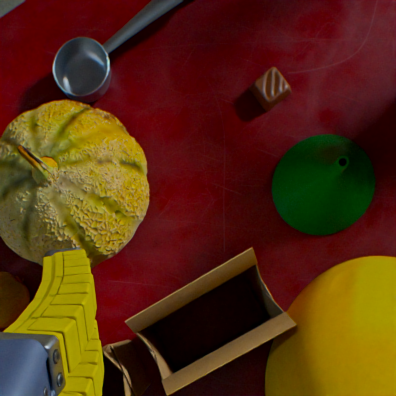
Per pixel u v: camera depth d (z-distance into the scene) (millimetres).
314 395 364
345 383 353
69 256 263
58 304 210
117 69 549
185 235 552
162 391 567
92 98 538
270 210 538
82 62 551
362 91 519
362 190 507
